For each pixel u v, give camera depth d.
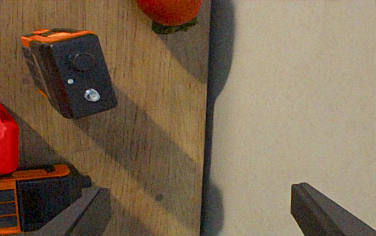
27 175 0.362
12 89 0.365
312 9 0.331
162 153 0.454
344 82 0.313
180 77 0.438
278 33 0.371
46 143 0.394
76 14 0.372
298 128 0.364
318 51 0.332
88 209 0.094
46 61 0.262
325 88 0.331
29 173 0.369
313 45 0.336
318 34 0.330
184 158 0.468
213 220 0.512
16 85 0.366
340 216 0.083
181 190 0.479
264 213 0.420
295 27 0.352
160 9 0.348
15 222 0.359
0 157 0.249
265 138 0.406
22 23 0.353
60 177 0.366
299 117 0.361
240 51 0.425
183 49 0.430
